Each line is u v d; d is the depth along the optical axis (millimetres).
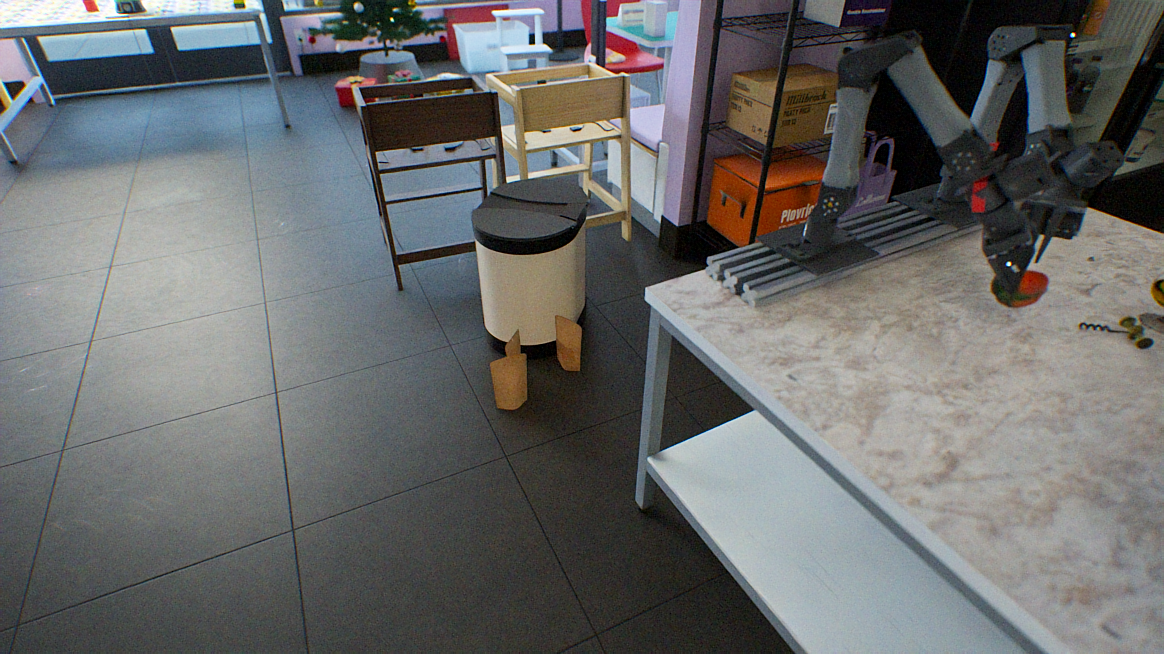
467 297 2563
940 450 940
